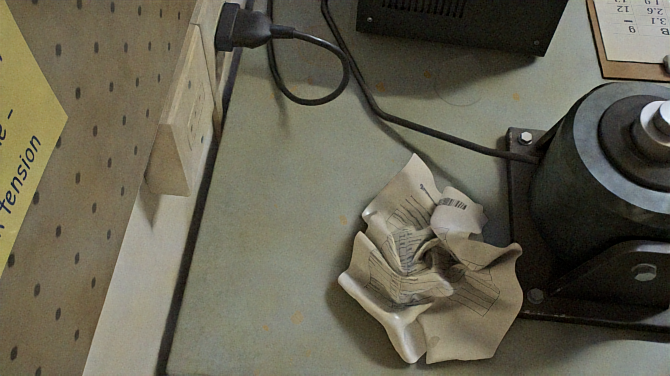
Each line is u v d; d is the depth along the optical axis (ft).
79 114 0.896
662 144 1.482
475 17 2.150
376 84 2.197
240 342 1.715
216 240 1.868
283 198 1.950
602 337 1.759
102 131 0.983
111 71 0.994
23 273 0.784
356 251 1.807
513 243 1.733
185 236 1.908
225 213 1.916
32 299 0.814
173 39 1.296
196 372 1.669
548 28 2.142
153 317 1.663
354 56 2.259
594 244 1.636
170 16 1.260
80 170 0.918
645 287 1.660
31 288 0.808
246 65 2.219
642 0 2.443
